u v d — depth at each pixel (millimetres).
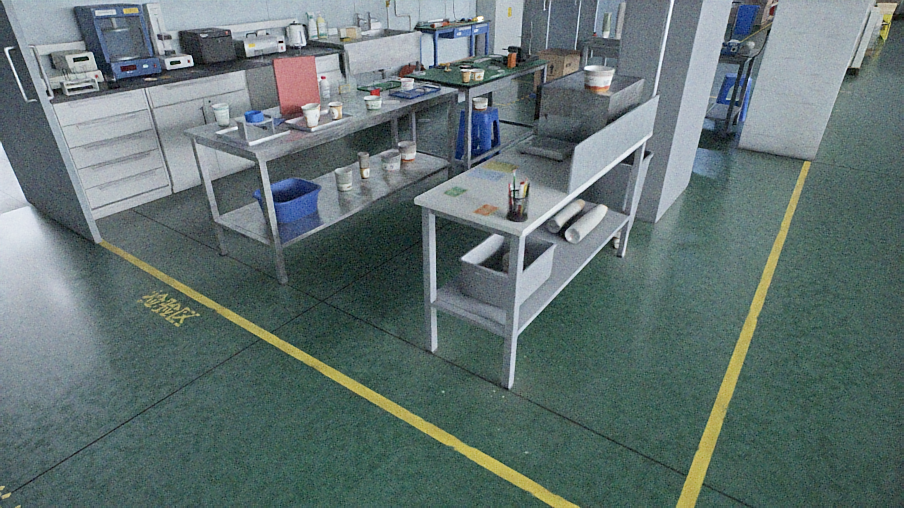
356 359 2471
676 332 2660
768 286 3032
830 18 4407
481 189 2201
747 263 3260
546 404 2230
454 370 2409
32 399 2239
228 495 1848
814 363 2463
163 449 2018
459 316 2285
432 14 6881
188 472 1929
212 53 4271
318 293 2948
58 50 3701
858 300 2915
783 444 2053
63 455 1991
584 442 2057
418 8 6630
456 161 4343
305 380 2347
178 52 4405
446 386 2319
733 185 4365
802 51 4606
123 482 1891
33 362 2441
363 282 3049
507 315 2116
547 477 1918
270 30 5040
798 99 4764
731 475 1930
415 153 4109
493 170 2395
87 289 2971
